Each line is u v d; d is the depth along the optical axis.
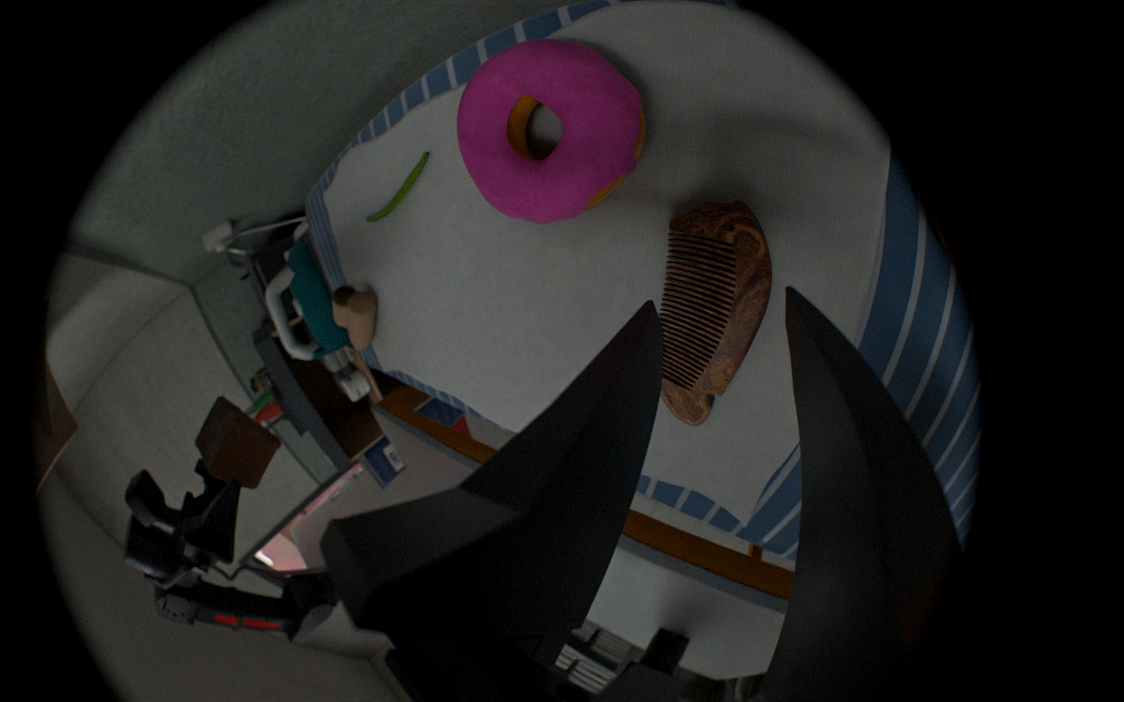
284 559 2.659
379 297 0.337
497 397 0.297
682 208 0.092
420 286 0.265
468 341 0.270
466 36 0.110
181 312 0.625
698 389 0.136
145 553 0.103
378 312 0.366
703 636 0.243
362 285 0.349
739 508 0.161
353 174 0.209
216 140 0.095
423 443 0.461
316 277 0.455
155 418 0.621
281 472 1.282
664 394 0.153
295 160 0.298
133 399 0.496
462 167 0.146
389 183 0.193
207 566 0.137
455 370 0.321
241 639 0.963
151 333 0.518
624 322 0.155
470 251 0.195
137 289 0.230
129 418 0.486
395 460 1.299
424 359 0.356
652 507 1.536
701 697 1.460
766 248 0.071
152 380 0.577
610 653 1.921
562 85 0.057
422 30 0.085
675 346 0.134
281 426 1.225
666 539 0.237
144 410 0.560
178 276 0.419
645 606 0.294
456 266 0.215
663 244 0.111
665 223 0.103
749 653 0.192
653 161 0.085
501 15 0.076
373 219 0.227
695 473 0.179
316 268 0.451
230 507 0.180
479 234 0.180
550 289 0.175
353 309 0.319
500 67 0.059
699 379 0.132
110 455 0.385
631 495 0.060
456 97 0.105
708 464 0.167
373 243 0.269
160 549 0.126
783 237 0.066
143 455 0.574
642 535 0.249
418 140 0.145
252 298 0.900
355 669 1.929
